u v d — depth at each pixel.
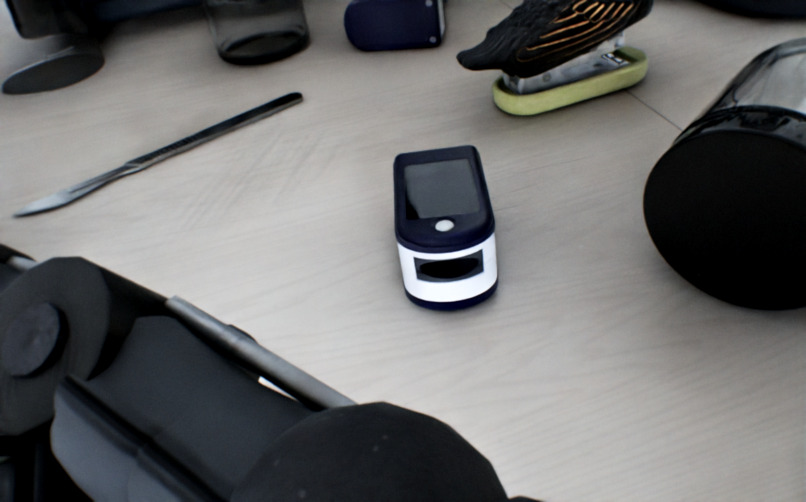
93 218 0.301
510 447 0.181
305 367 0.213
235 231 0.279
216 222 0.286
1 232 0.301
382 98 0.364
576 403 0.190
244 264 0.260
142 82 0.426
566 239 0.249
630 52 0.342
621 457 0.174
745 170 0.185
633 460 0.173
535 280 0.233
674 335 0.205
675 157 0.196
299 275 0.251
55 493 0.057
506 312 0.222
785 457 0.169
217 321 0.054
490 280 0.223
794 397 0.183
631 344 0.205
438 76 0.378
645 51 0.372
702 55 0.359
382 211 0.278
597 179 0.278
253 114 0.360
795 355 0.194
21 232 0.299
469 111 0.340
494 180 0.286
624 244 0.242
